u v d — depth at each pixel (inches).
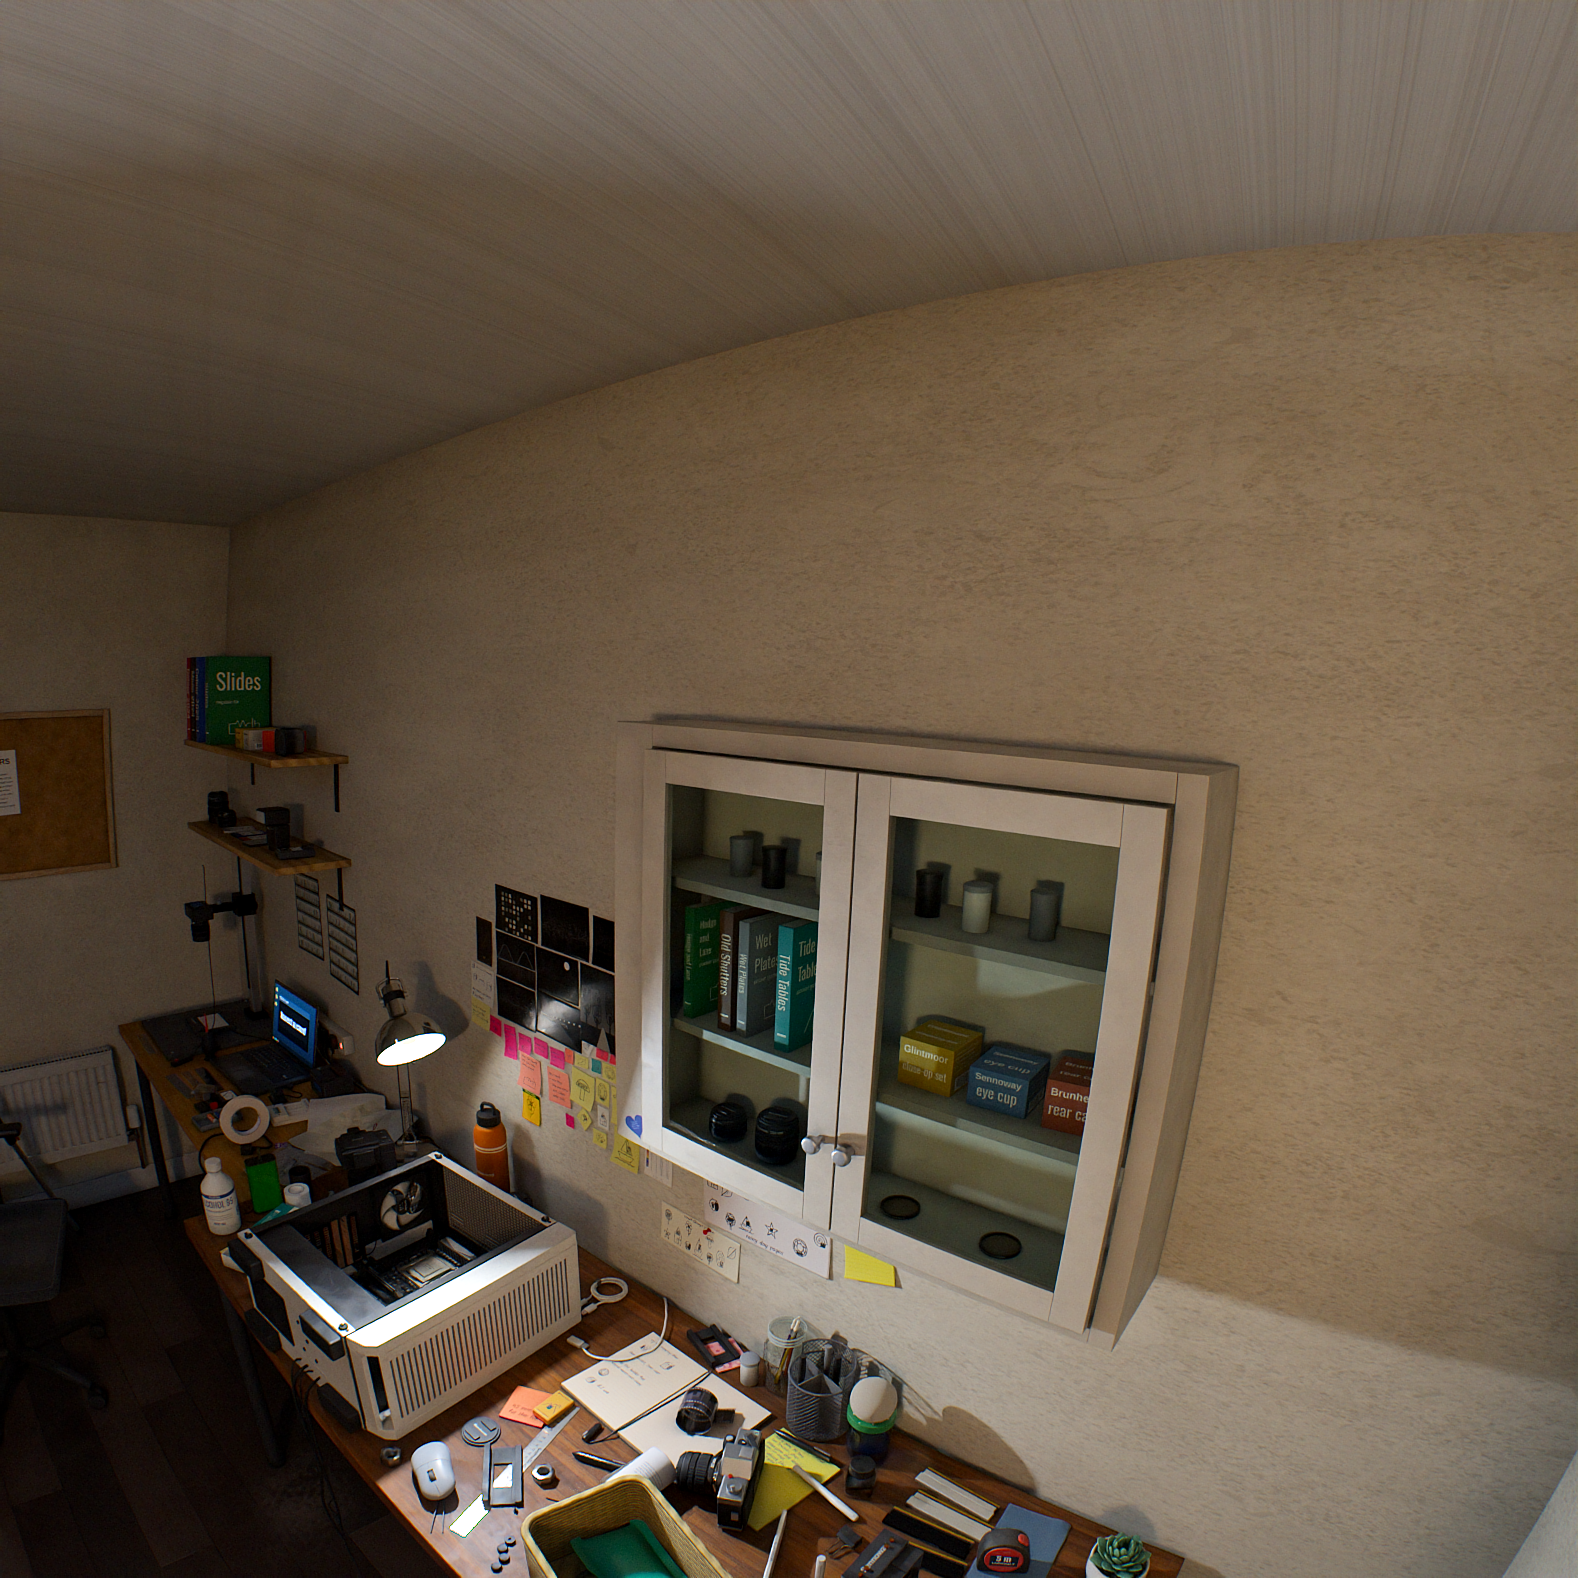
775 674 51.05
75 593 95.06
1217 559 35.37
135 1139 105.72
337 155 27.60
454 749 73.34
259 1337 49.84
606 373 55.98
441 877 76.30
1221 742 35.96
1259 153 25.26
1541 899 27.80
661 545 56.14
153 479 78.76
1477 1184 29.23
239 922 116.47
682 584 55.18
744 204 33.46
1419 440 29.42
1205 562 35.71
